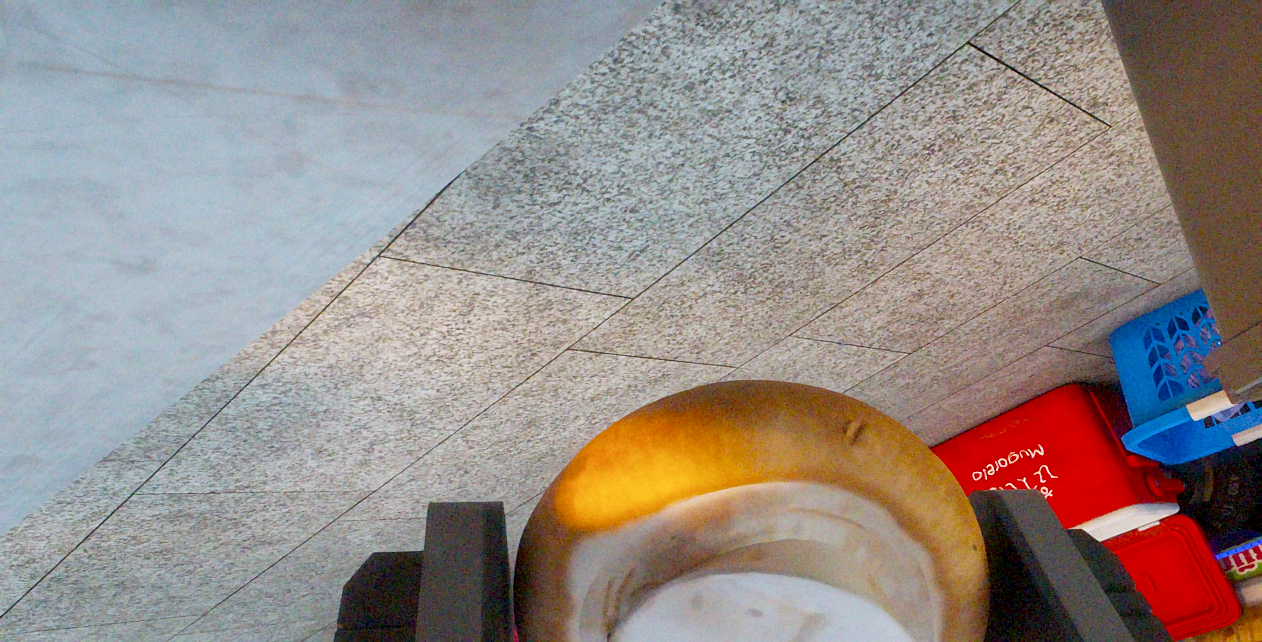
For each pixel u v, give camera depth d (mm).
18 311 112
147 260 109
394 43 91
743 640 94
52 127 90
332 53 90
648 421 103
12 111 87
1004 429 2281
